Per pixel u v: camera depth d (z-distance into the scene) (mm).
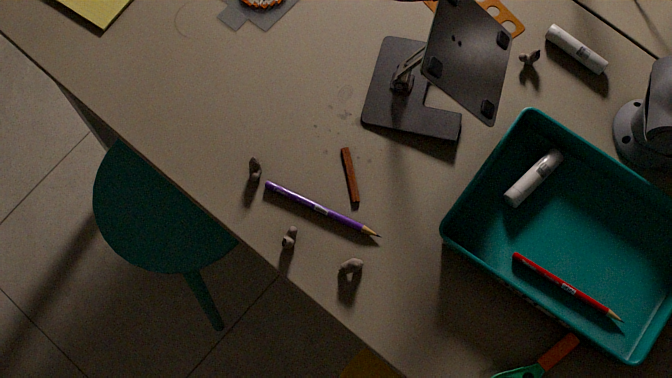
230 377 1703
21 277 1775
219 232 1340
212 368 1709
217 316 1661
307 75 1111
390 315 1000
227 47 1127
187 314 1748
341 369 1709
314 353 1720
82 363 1711
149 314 1748
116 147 1394
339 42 1128
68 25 1142
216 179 1061
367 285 1013
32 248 1798
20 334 1732
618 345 983
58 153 1876
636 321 992
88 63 1120
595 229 1033
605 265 1017
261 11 1146
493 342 988
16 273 1778
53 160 1870
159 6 1151
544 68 1114
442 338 991
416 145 1076
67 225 1816
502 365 979
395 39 1124
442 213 1044
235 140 1079
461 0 972
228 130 1084
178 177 1062
